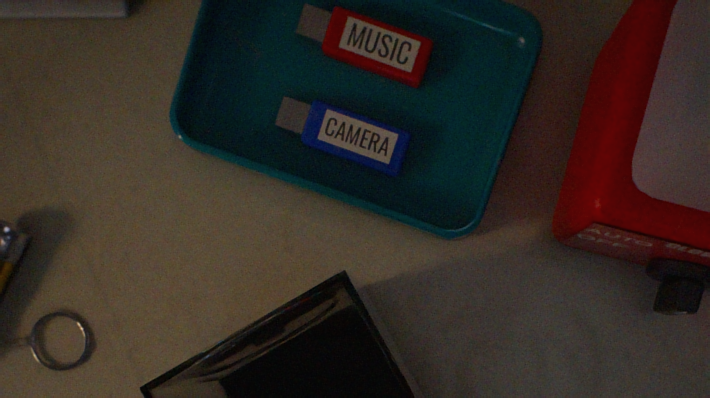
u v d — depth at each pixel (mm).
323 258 294
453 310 295
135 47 288
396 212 274
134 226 294
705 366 295
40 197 294
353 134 277
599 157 224
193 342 298
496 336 295
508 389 297
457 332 296
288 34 282
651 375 296
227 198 292
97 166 292
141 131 291
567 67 285
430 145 285
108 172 292
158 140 291
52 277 297
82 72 289
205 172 292
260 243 294
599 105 242
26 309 299
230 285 296
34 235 296
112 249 295
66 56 288
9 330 300
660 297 268
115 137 291
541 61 285
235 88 284
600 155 224
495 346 296
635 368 296
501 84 282
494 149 282
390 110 284
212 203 293
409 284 294
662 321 293
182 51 287
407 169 286
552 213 290
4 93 290
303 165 287
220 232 294
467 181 286
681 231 224
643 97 218
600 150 225
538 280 293
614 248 261
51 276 297
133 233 295
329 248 294
